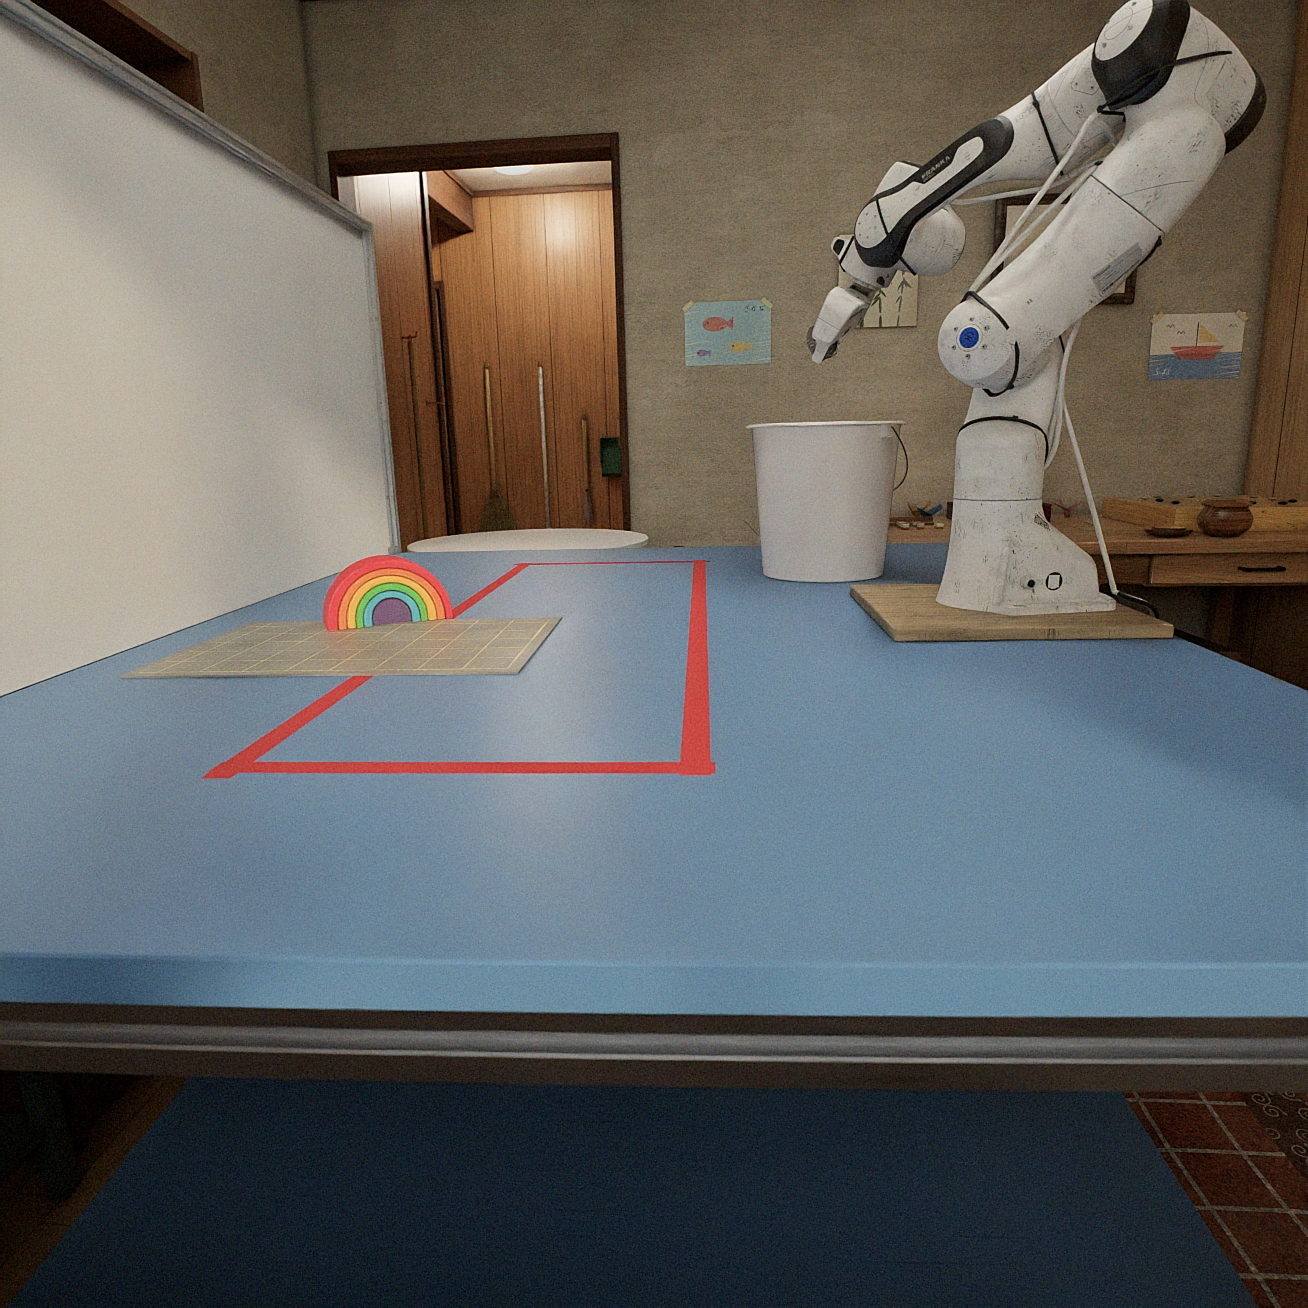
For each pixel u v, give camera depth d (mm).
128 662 1042
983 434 1105
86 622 1036
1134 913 444
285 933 446
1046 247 1011
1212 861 495
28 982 435
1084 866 494
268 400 1482
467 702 843
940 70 2653
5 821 591
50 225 979
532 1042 450
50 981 434
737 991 415
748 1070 436
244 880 503
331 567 1729
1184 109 916
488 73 2769
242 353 1398
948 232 1283
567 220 5032
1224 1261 836
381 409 1986
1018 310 1004
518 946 430
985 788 607
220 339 1333
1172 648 981
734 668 944
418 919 457
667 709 805
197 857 532
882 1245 867
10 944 440
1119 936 424
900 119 2695
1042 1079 429
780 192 2775
